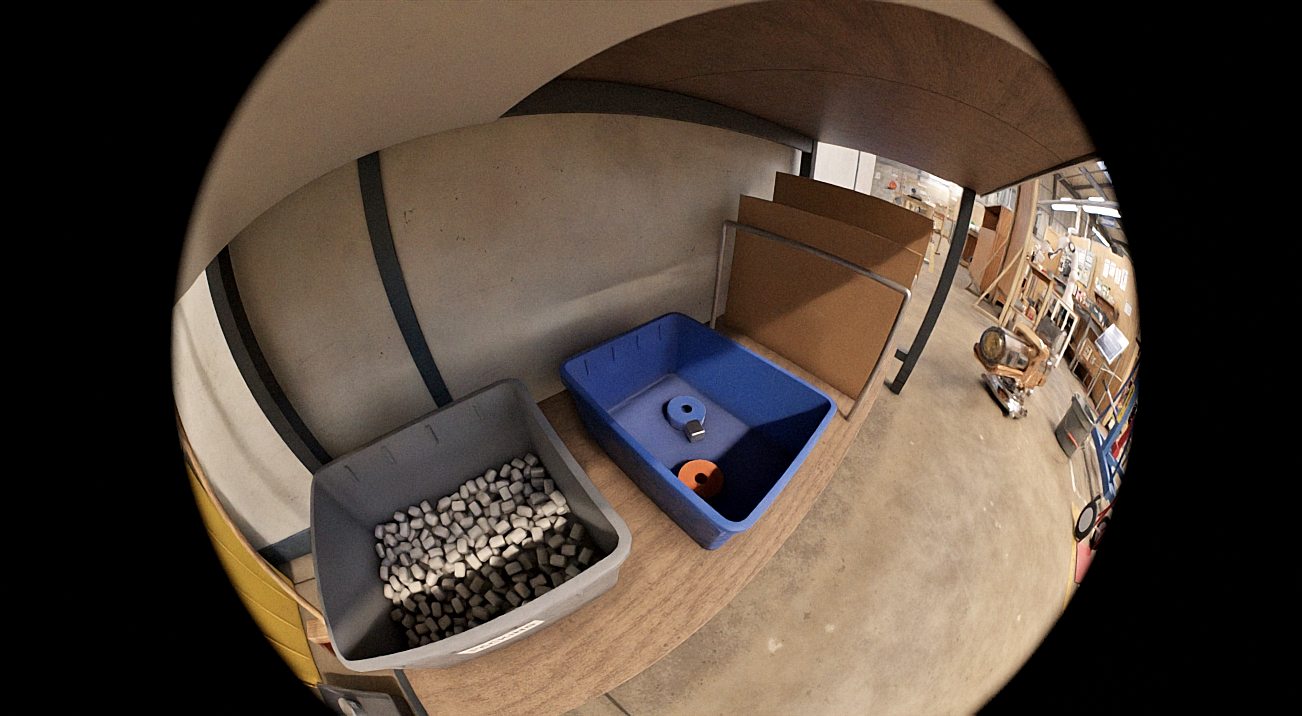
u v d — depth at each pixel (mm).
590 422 549
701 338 663
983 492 539
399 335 438
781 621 427
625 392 686
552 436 347
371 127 91
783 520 457
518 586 294
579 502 343
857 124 432
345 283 321
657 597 356
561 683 223
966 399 927
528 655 253
